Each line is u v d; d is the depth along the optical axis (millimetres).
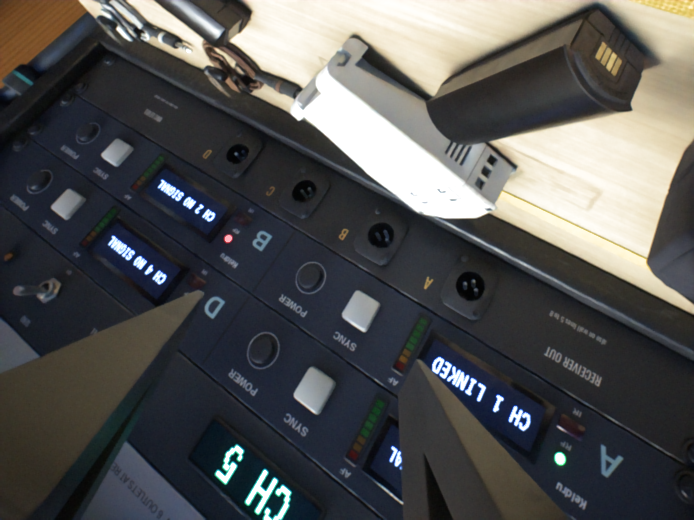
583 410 240
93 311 297
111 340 77
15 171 362
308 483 238
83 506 73
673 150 156
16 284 313
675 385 241
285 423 253
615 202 202
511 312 268
